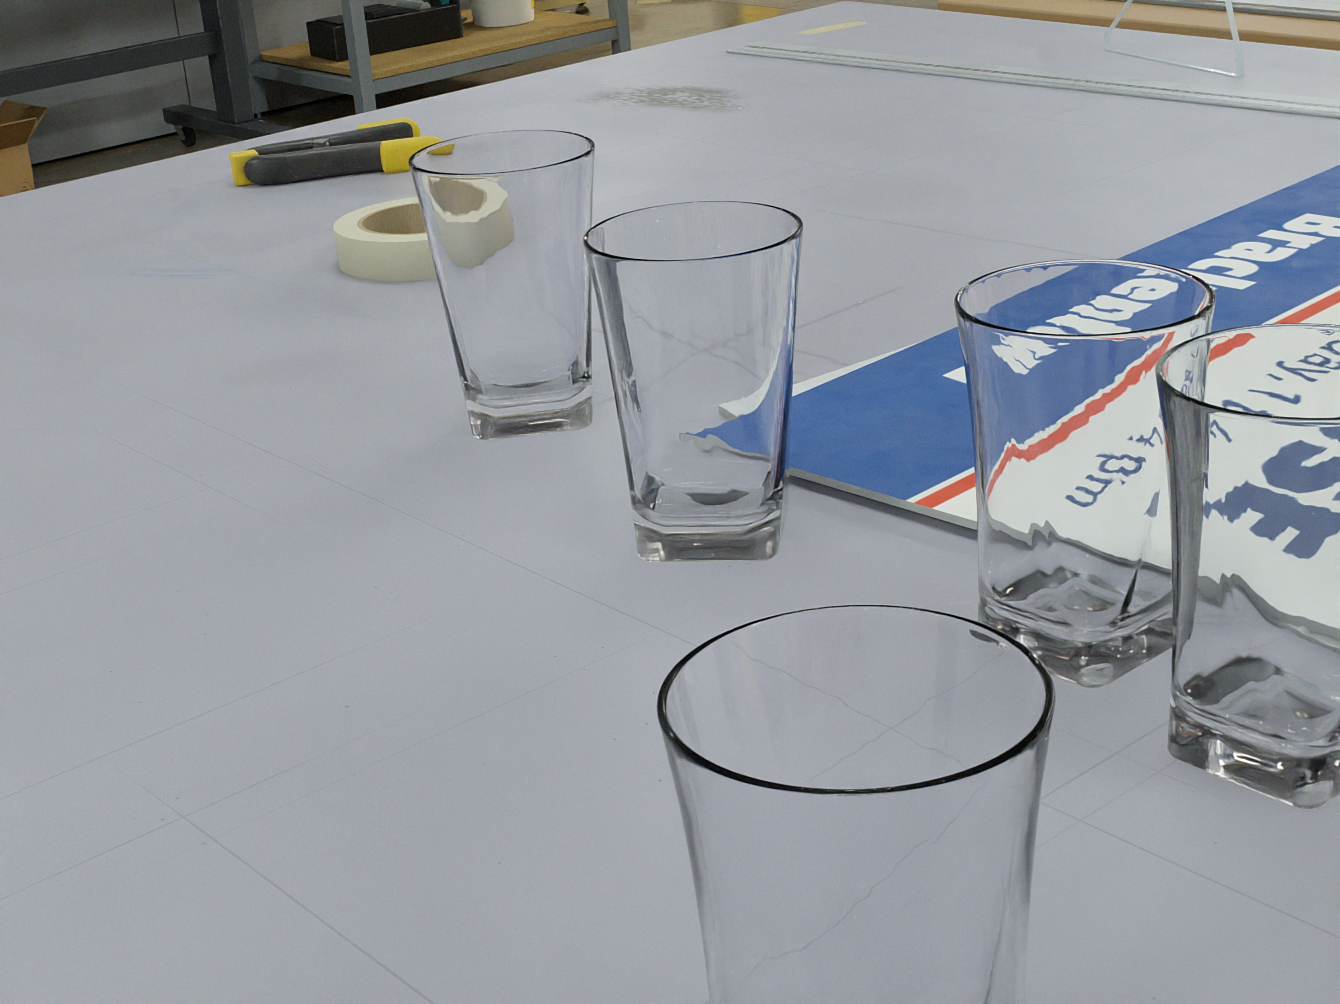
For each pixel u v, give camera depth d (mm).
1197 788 668
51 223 1479
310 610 843
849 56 1819
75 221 1479
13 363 1179
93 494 981
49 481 1001
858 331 1123
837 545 865
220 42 5591
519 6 6264
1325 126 1473
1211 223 1238
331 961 614
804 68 1800
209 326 1219
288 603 851
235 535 922
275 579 874
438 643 806
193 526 935
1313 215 1238
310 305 1243
